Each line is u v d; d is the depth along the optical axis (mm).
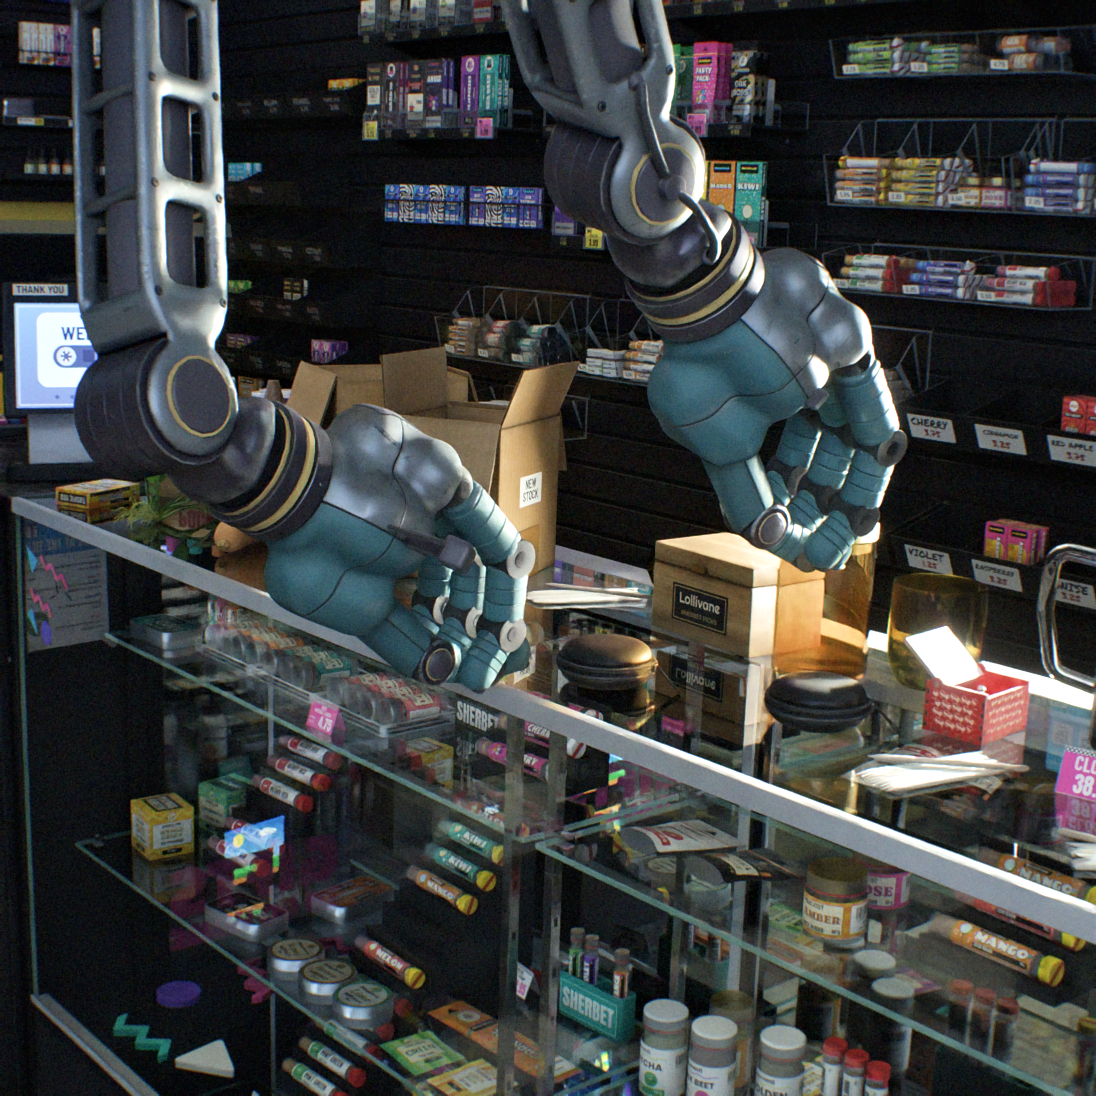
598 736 1227
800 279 1089
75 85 1018
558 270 3827
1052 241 2836
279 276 4672
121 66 1002
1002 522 2842
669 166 970
